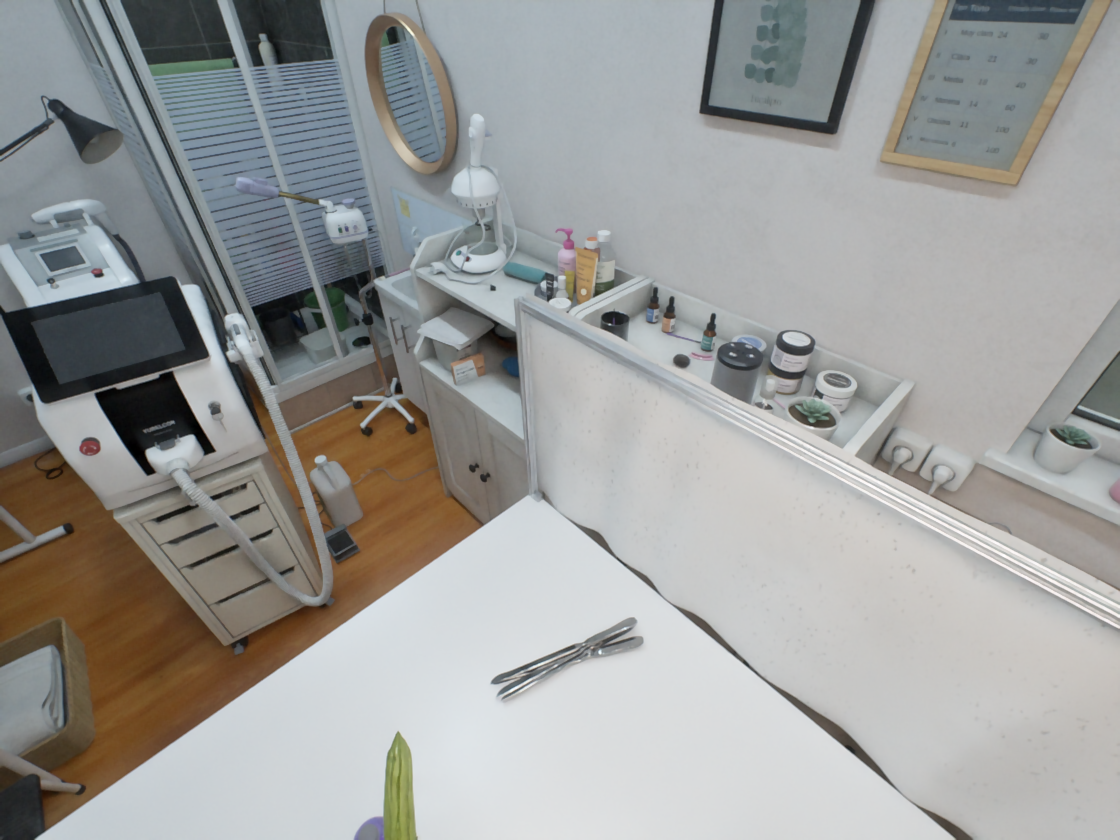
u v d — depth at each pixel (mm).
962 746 746
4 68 2019
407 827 608
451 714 982
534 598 1163
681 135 1230
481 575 1210
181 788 896
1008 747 694
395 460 2569
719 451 847
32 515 2328
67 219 2179
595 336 919
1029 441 1061
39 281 2018
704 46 1103
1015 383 971
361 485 2444
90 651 1850
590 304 1360
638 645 1059
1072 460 961
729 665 1046
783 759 919
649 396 907
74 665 1716
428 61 1668
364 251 2301
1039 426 1073
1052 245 850
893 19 867
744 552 927
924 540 658
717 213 1253
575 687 1016
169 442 1309
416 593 1176
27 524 2290
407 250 2498
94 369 1180
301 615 1946
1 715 1546
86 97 2204
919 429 1136
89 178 2321
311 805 876
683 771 907
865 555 733
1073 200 810
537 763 919
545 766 915
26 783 1376
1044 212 840
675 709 984
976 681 696
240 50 1887
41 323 1151
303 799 882
